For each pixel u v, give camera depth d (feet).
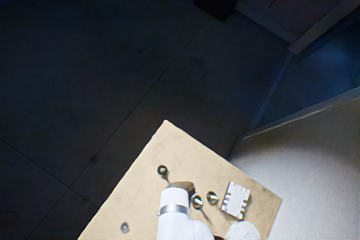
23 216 3.850
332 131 2.233
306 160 2.319
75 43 5.182
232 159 4.569
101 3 5.713
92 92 4.845
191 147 2.265
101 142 4.516
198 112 5.134
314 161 2.192
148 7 5.945
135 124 4.773
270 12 5.995
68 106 4.646
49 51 4.996
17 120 4.370
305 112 2.921
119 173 4.374
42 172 4.134
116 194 1.990
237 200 2.071
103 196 4.181
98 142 4.505
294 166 2.448
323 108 2.590
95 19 5.511
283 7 5.673
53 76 4.812
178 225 1.285
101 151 4.456
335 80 6.245
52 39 5.112
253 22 6.454
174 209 1.378
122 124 4.722
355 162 1.744
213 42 5.925
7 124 4.313
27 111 4.463
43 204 3.962
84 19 5.454
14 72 4.689
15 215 3.836
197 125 5.019
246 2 6.162
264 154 3.365
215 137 4.998
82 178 4.222
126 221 1.929
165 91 5.168
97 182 4.246
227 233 2.033
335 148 2.041
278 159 2.874
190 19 6.061
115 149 4.519
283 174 2.547
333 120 2.332
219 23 6.201
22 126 4.349
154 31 5.704
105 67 5.107
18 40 4.954
